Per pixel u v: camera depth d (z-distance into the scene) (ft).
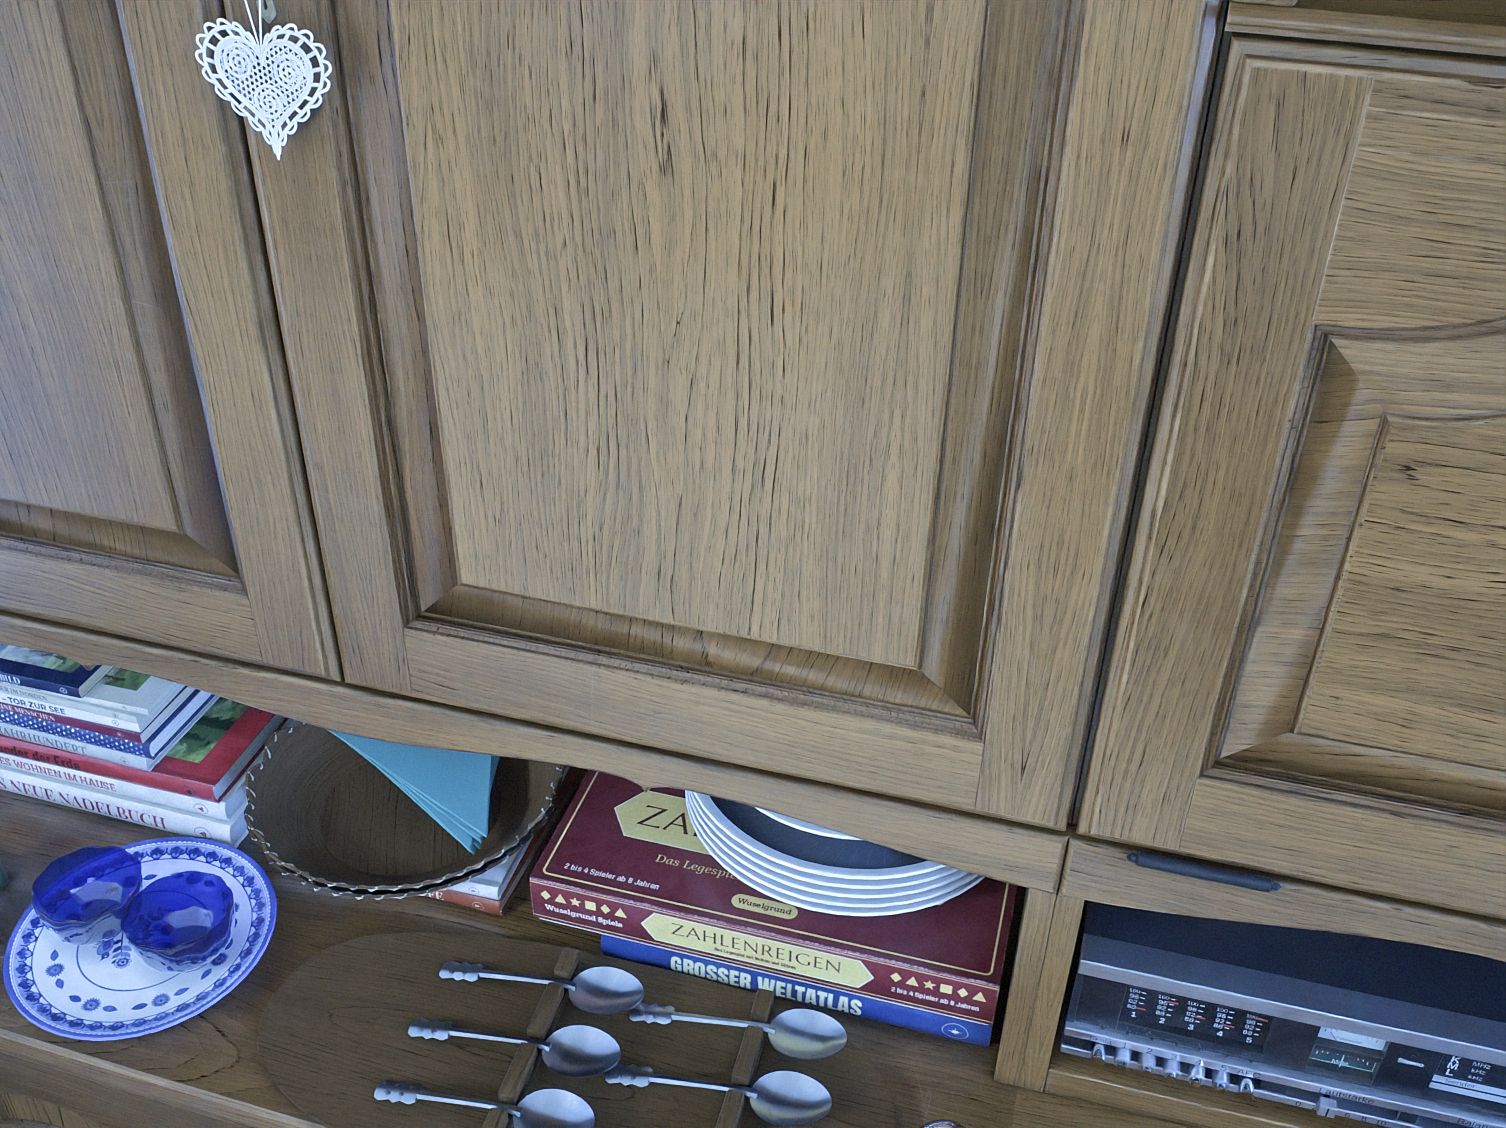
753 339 2.690
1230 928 3.522
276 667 3.594
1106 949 3.460
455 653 3.360
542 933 4.159
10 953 3.987
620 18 2.428
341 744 4.530
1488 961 3.437
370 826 4.293
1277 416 2.474
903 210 2.471
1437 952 3.460
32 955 4.006
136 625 3.635
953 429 2.689
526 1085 3.639
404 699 3.532
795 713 3.160
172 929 4.115
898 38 2.316
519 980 3.899
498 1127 3.476
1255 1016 3.440
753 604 3.032
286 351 3.040
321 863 4.127
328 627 3.464
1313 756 2.862
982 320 2.559
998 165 2.400
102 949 4.049
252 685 3.650
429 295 2.843
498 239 2.730
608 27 2.443
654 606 3.113
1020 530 2.745
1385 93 2.148
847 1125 3.587
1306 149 2.224
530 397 2.907
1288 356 2.411
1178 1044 3.520
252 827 4.071
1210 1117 3.595
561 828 4.107
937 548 2.842
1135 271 2.408
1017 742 3.026
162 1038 3.830
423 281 2.829
